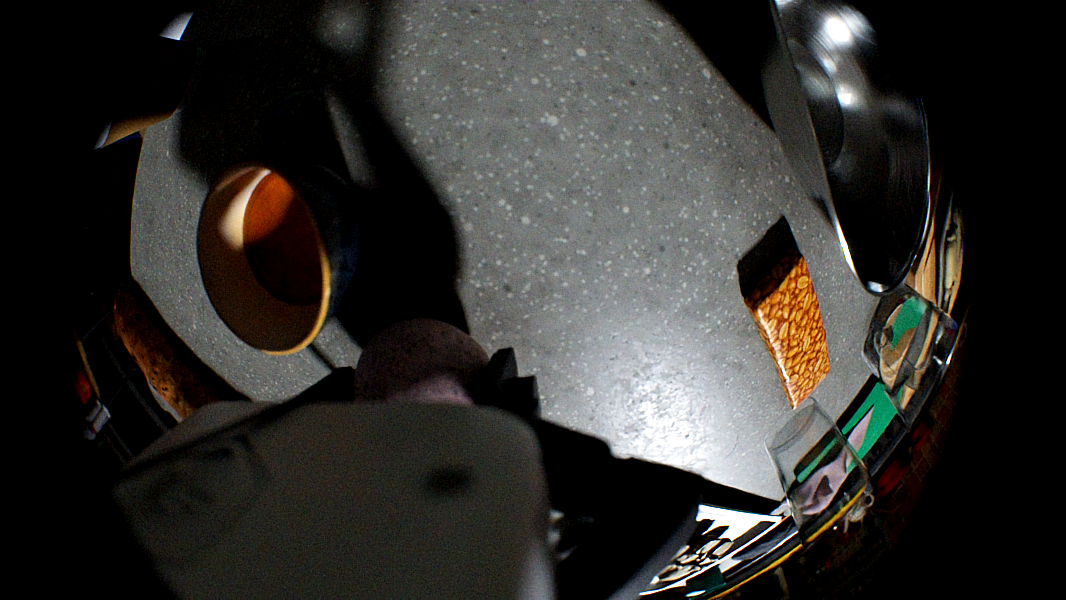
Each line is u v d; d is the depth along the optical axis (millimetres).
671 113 107
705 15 79
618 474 58
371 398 103
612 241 133
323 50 87
